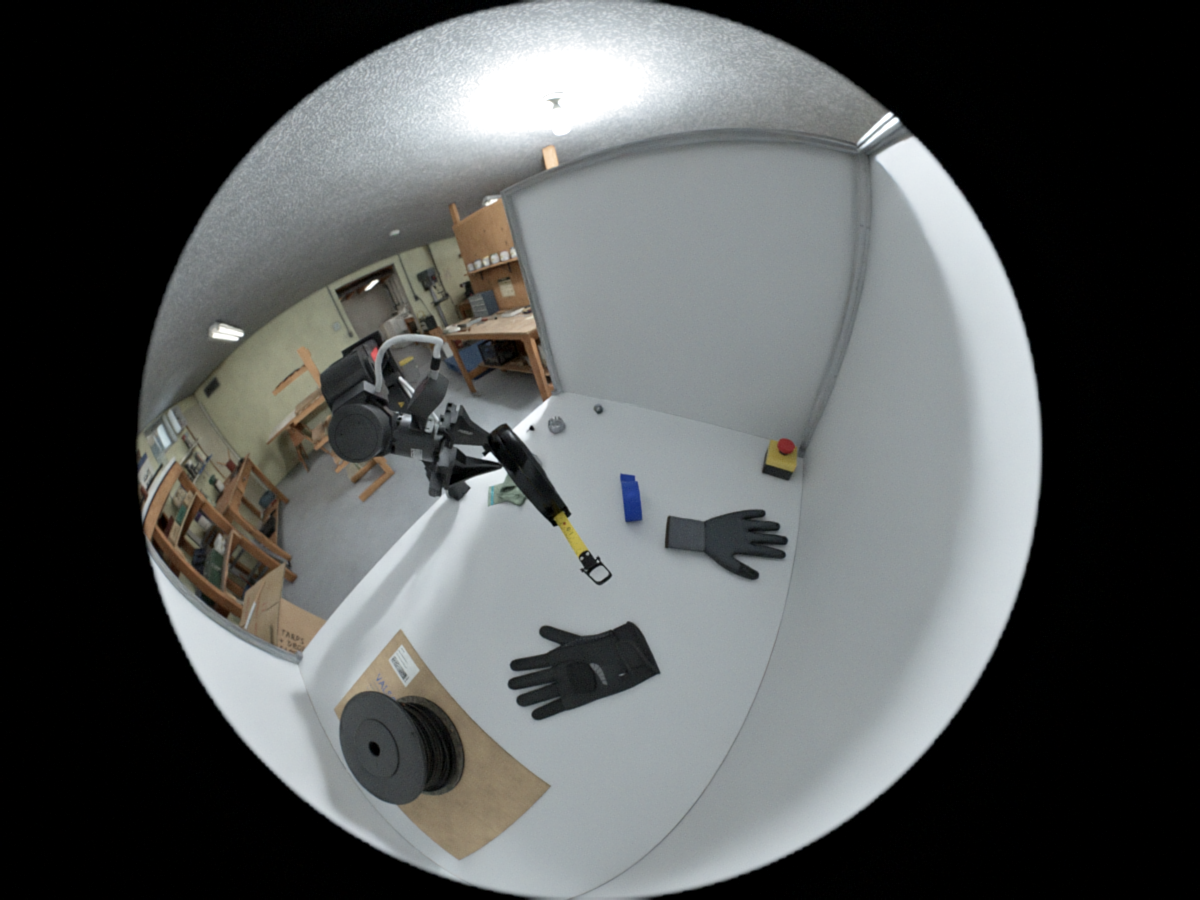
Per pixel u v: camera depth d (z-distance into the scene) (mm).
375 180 809
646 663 325
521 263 661
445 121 567
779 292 397
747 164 263
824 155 169
